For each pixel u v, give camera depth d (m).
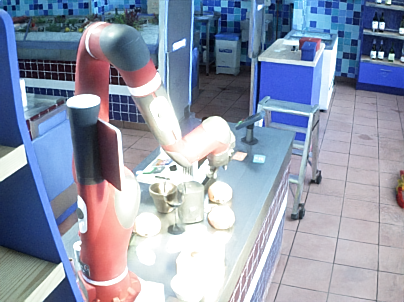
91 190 1.143
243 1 6.777
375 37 6.333
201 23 7.146
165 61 2.333
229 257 1.536
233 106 5.645
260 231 1.985
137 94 1.185
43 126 2.902
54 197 3.082
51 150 2.973
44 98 3.094
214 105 5.672
